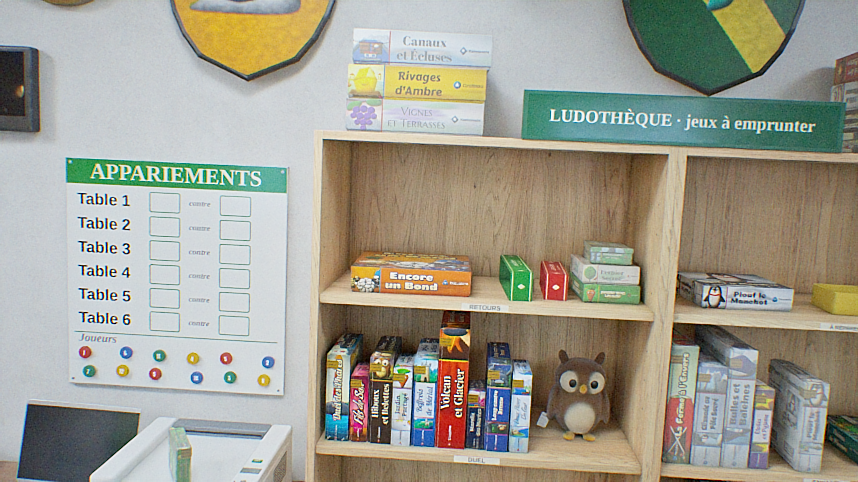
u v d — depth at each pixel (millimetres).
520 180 1922
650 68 1897
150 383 2056
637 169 1821
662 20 1833
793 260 1907
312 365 1624
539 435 1779
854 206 1883
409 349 1991
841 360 1931
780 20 1824
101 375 2061
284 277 1999
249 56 1890
